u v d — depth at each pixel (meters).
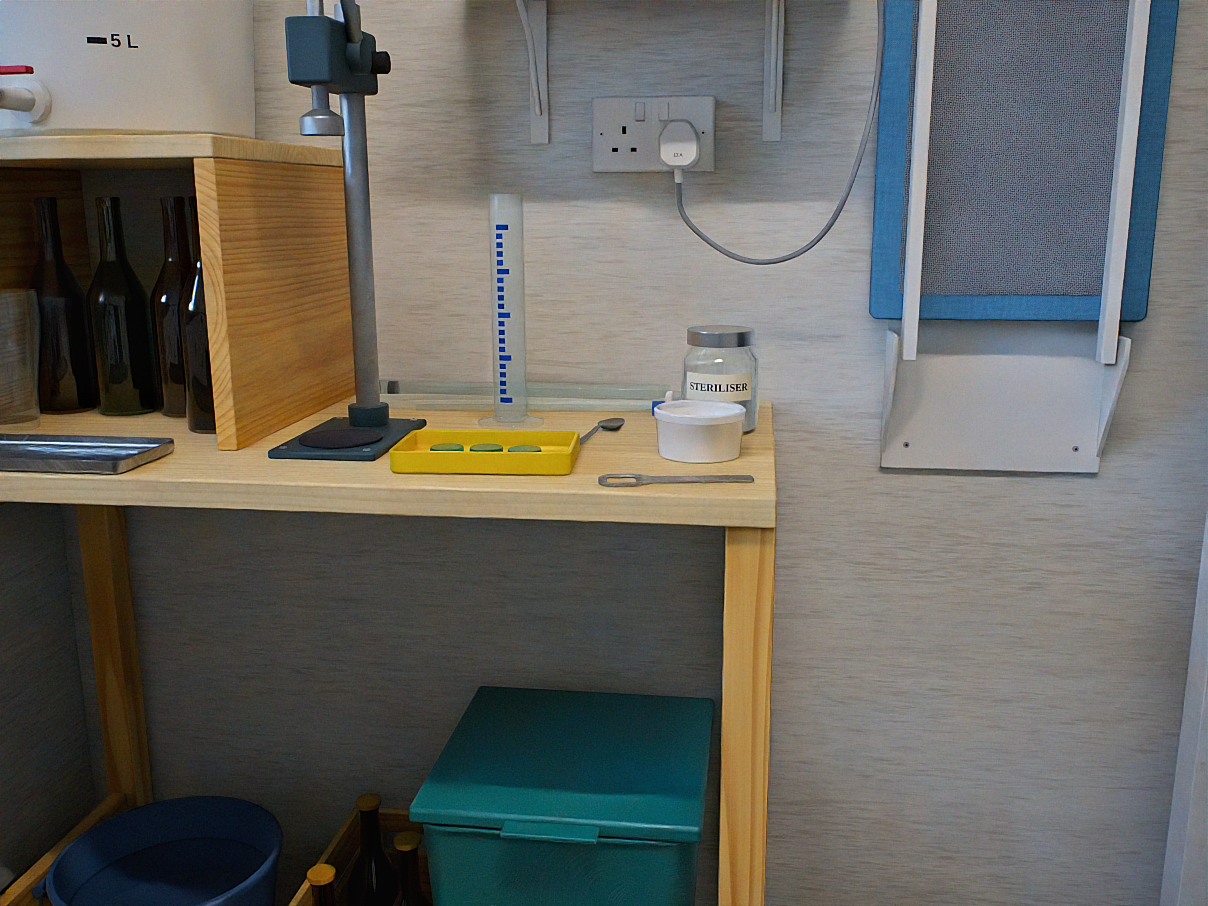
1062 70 1.214
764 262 1.277
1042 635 1.404
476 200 1.379
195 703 1.593
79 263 1.438
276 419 1.209
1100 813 1.446
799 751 1.484
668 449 1.070
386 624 1.524
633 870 1.158
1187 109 1.248
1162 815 1.435
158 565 1.551
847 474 1.392
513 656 1.509
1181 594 1.369
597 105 1.304
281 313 1.215
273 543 1.520
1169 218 1.276
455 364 1.429
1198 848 1.221
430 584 1.502
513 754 1.282
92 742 1.631
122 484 1.018
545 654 1.502
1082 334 1.309
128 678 1.537
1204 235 1.275
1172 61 1.200
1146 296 1.256
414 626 1.519
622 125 1.305
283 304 1.219
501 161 1.364
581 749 1.293
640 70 1.318
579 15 1.314
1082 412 1.329
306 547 1.515
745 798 1.015
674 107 1.292
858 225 1.324
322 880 1.274
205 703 1.591
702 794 1.195
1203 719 1.187
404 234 1.400
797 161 1.317
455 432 1.109
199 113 1.143
